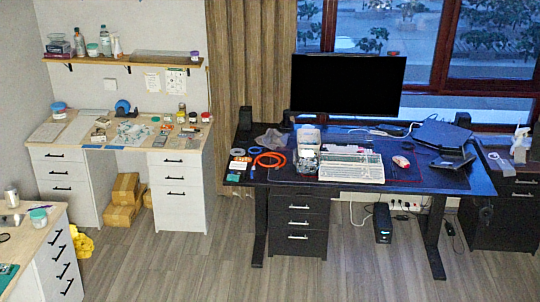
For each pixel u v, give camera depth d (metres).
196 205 3.839
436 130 3.678
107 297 3.471
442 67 3.838
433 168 3.398
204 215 3.878
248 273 3.647
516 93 3.807
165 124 3.911
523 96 3.816
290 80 3.786
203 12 3.691
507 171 3.454
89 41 3.869
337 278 3.610
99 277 3.624
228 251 3.835
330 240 3.940
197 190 3.772
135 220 4.144
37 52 3.844
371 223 4.112
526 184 3.510
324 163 3.344
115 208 4.093
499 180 3.511
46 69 3.983
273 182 3.264
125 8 3.725
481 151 3.666
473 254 3.823
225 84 3.840
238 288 3.529
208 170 3.943
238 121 3.978
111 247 3.880
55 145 3.665
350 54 3.356
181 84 3.974
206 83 3.953
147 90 4.022
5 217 2.938
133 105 4.097
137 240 3.943
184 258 3.775
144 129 3.842
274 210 3.515
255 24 3.602
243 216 4.181
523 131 3.537
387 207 4.036
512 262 3.756
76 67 3.980
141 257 3.787
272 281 3.583
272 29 3.611
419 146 3.633
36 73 3.840
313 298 3.457
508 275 3.648
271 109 3.902
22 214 2.990
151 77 3.967
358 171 3.307
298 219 3.535
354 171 3.301
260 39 3.651
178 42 3.814
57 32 3.857
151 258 3.778
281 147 3.622
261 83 3.863
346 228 4.059
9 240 2.813
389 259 3.772
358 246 3.885
